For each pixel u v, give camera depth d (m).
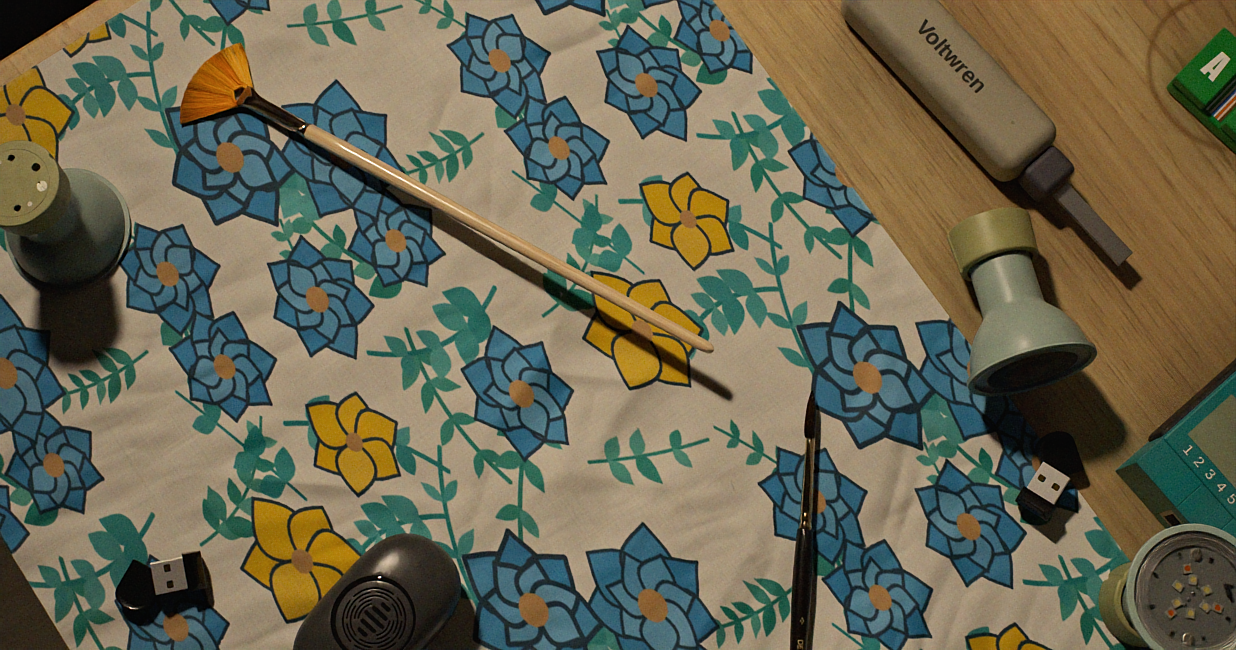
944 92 0.640
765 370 0.636
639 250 0.645
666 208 0.649
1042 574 0.622
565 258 0.643
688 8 0.667
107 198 0.631
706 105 0.658
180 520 0.619
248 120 0.652
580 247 0.645
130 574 0.607
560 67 0.660
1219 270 0.650
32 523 0.617
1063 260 0.649
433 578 0.586
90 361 0.630
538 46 0.662
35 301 0.635
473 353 0.635
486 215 0.646
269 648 0.609
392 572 0.584
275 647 0.610
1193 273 0.650
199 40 0.659
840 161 0.656
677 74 0.661
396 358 0.634
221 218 0.644
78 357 0.631
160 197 0.645
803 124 0.657
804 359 0.637
